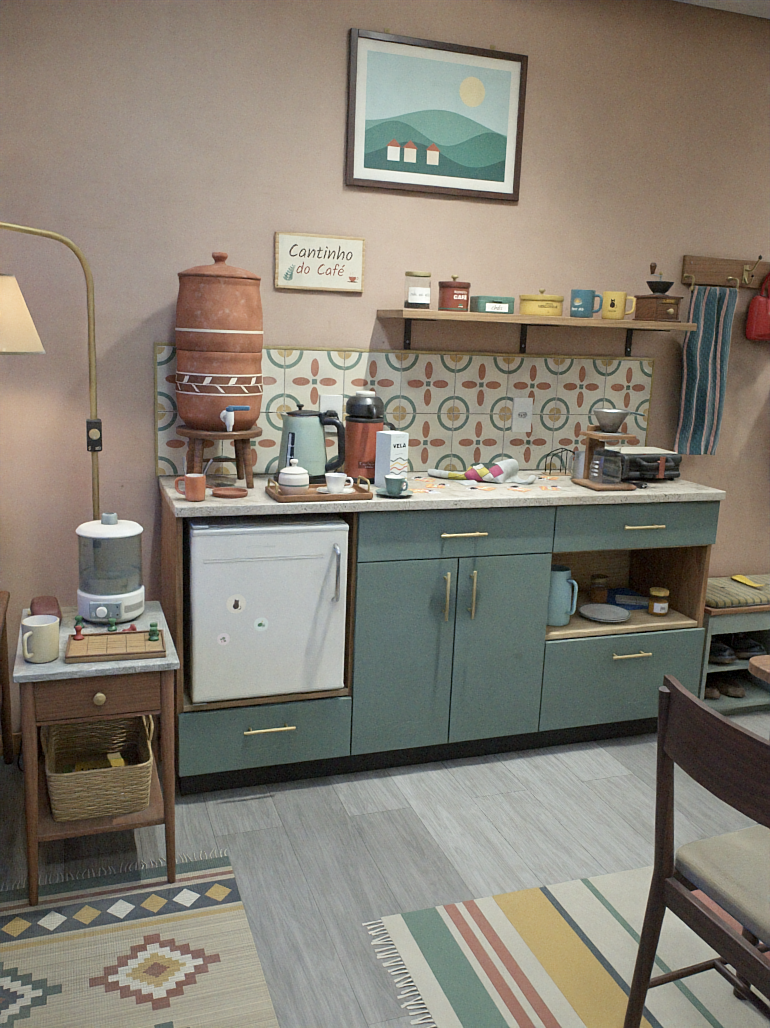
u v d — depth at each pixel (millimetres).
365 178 2835
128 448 2774
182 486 2663
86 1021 1779
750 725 3284
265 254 2793
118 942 2006
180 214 2686
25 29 2457
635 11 3037
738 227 3347
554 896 2236
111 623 2288
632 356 3308
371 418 2793
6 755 2762
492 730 2880
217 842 2411
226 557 2460
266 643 2550
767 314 3379
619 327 2982
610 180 3134
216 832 2458
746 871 1574
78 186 2579
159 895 2174
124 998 1843
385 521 2608
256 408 2641
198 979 1904
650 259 3250
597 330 3237
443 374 3062
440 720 2808
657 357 3344
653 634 3019
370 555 2614
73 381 2681
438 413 3089
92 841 2391
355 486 2705
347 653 2693
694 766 1450
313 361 2903
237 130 2692
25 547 2732
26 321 2224
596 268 3185
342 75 2761
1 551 2711
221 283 2498
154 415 2780
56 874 2245
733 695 3376
